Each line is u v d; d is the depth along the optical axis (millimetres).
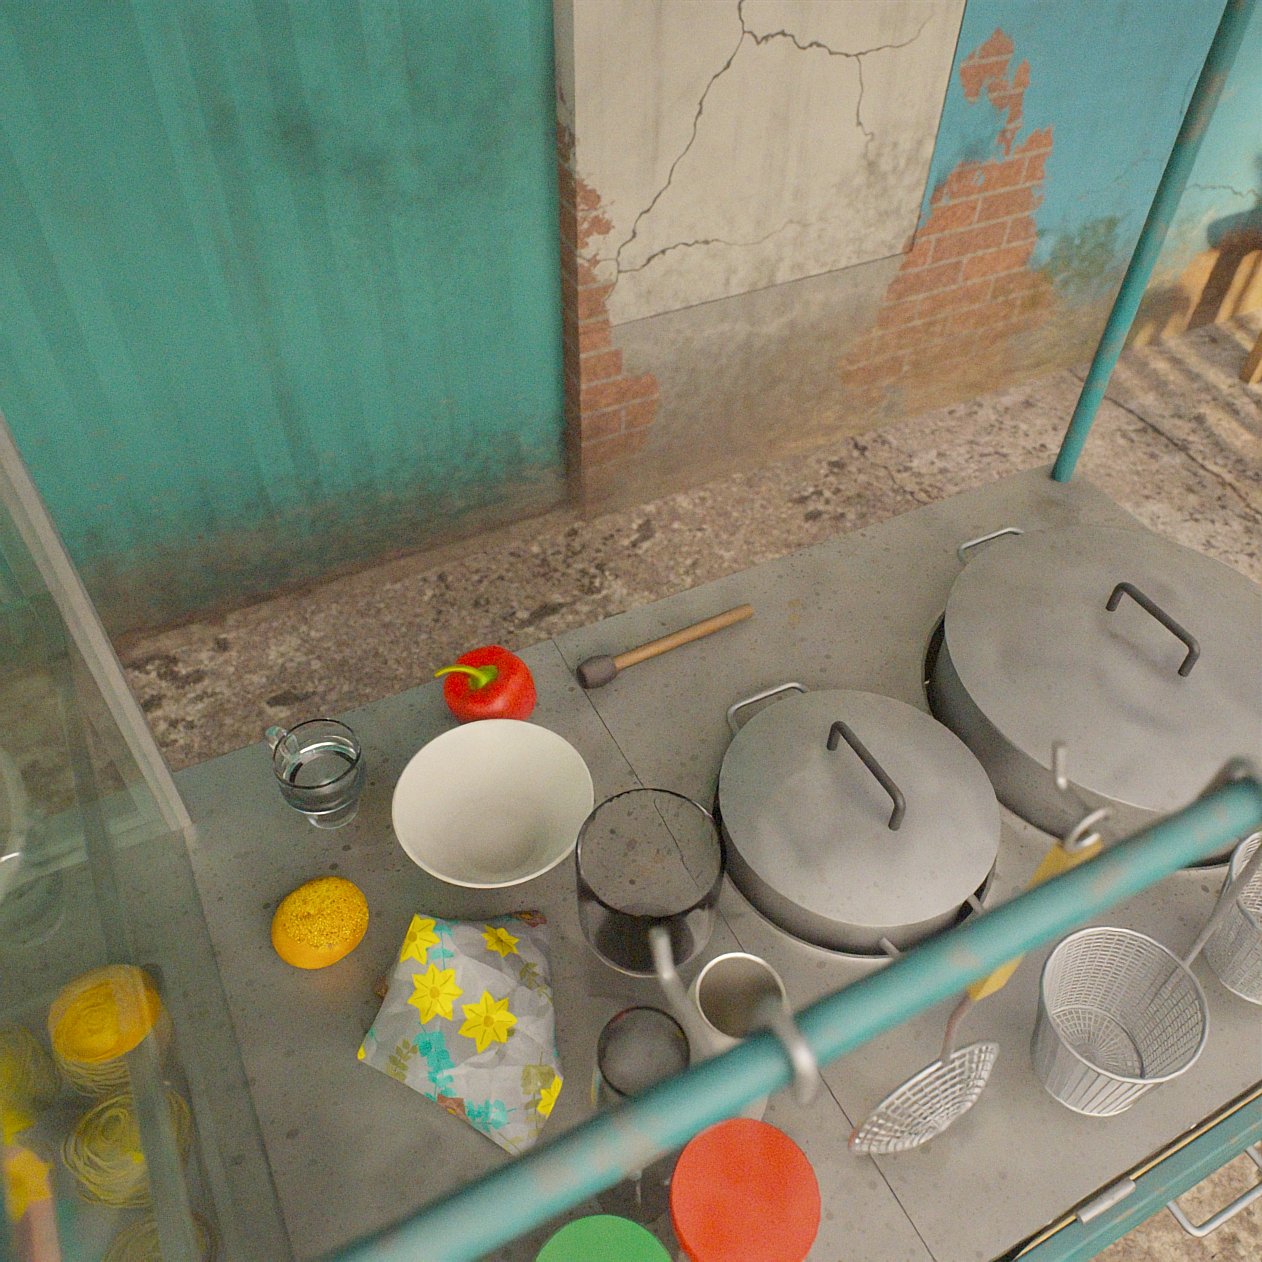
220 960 853
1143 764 910
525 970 812
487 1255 716
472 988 788
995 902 908
